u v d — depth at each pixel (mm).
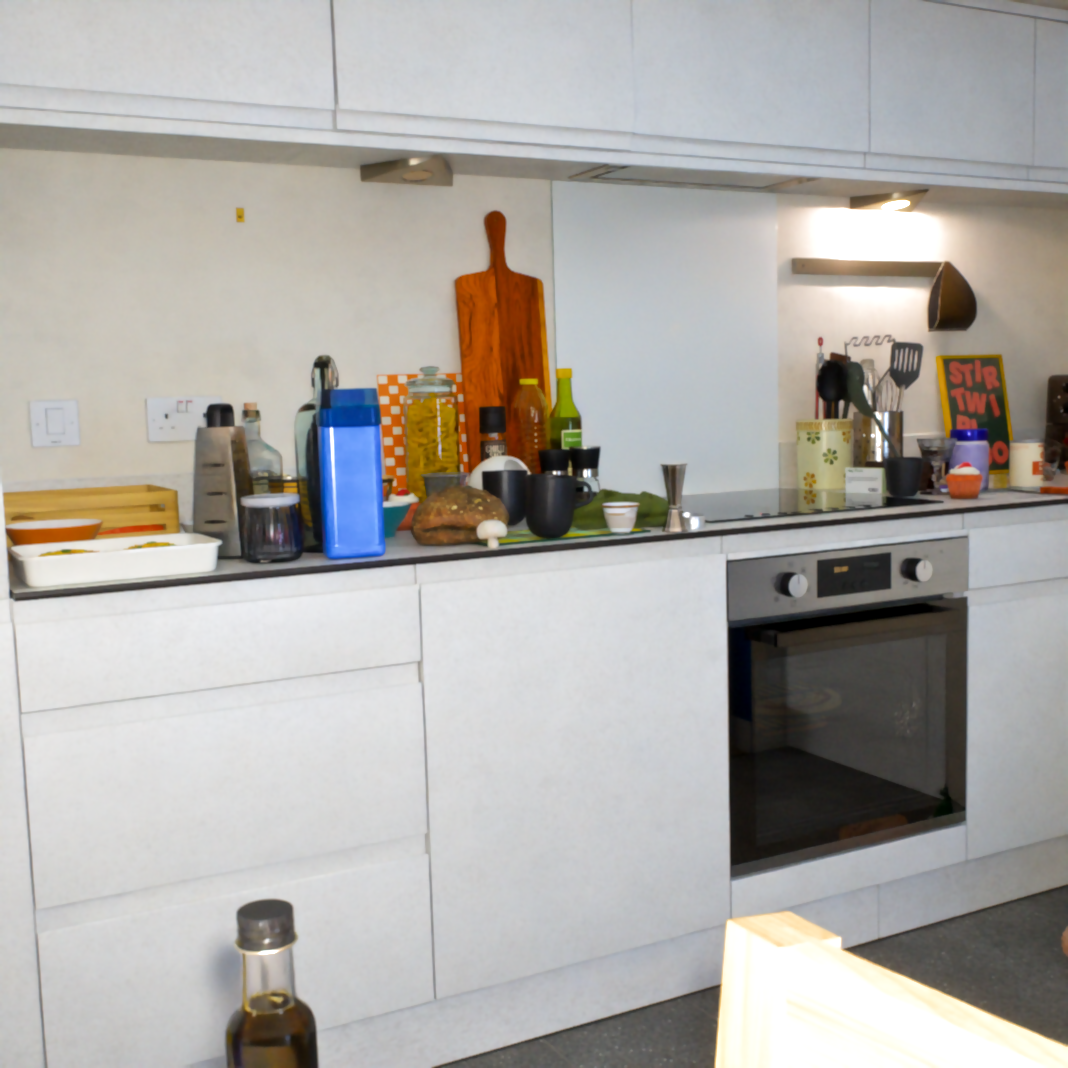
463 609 2098
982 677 2663
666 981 2443
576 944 2252
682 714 2318
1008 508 2630
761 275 3119
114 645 1846
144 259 2456
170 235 2475
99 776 1851
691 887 2359
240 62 2150
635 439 2991
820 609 2447
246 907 639
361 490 2021
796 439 3219
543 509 2170
